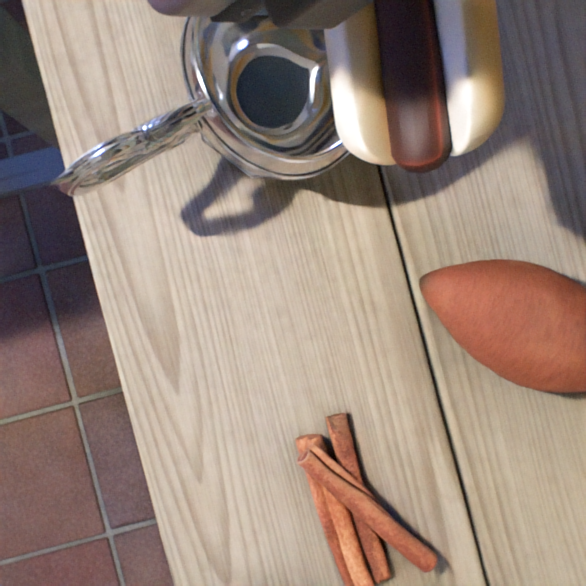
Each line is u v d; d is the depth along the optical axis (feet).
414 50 1.565
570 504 2.163
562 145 2.170
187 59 1.907
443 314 2.016
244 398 2.164
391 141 1.584
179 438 2.163
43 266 5.130
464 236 2.168
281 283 2.167
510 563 2.162
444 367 2.165
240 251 2.167
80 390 5.115
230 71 2.097
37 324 5.117
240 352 2.165
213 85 2.082
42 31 2.171
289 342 2.165
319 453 2.114
